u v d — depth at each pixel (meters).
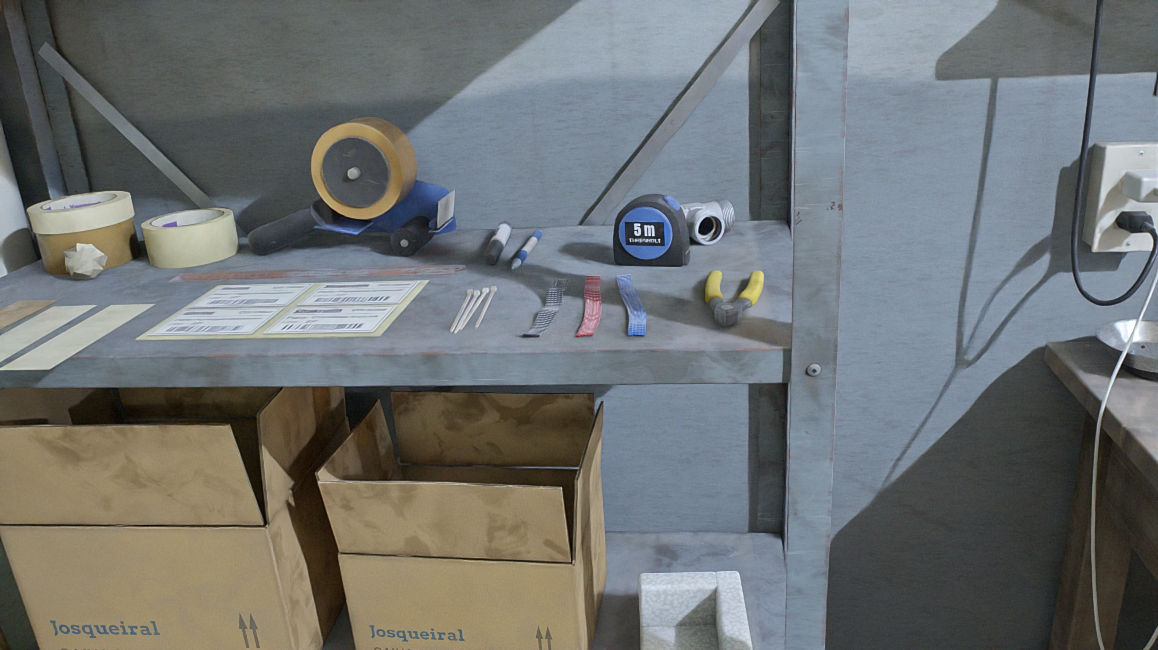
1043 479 1.133
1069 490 1.134
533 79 1.032
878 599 1.224
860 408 1.128
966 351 1.086
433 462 1.096
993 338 1.076
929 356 1.093
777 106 1.001
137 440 0.852
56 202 1.049
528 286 0.863
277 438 0.908
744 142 1.029
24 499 0.903
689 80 1.012
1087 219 1.005
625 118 1.036
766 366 0.691
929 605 1.218
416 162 0.999
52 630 0.970
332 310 0.824
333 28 1.038
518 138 1.058
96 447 0.860
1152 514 0.902
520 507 0.867
